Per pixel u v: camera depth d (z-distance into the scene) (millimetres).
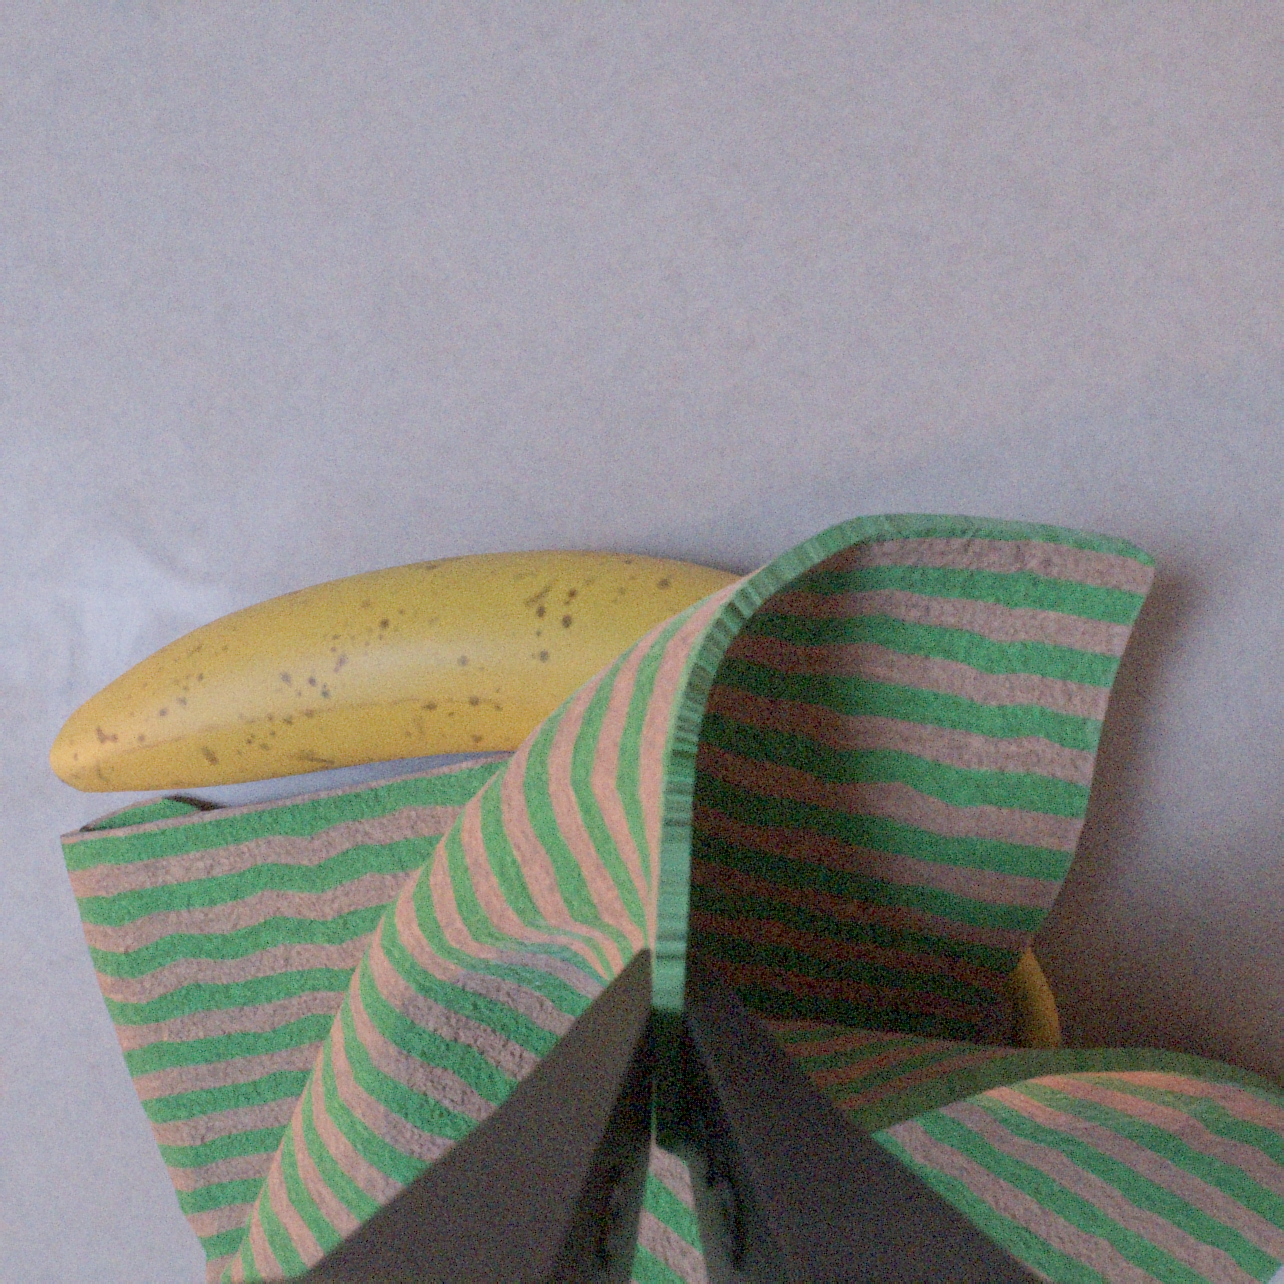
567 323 179
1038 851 144
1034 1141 167
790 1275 64
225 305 184
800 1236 67
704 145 176
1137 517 173
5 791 190
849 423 176
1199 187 170
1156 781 174
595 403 179
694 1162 102
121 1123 191
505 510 181
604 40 177
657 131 176
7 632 189
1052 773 143
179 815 182
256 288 183
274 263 183
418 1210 70
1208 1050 175
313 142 181
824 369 176
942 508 175
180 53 183
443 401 181
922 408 175
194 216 183
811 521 177
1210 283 170
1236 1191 171
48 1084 192
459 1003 153
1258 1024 174
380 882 170
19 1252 194
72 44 184
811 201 175
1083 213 171
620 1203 87
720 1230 88
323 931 173
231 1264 176
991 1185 169
